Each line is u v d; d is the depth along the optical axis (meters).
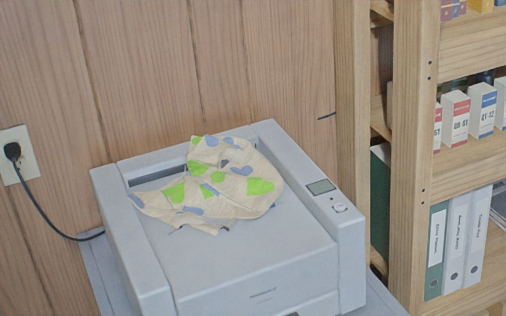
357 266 1.072
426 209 1.315
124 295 1.152
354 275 1.079
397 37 1.177
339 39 1.383
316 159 1.545
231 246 1.017
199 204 1.085
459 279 1.528
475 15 1.236
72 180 1.252
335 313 1.094
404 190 1.311
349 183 1.541
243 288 0.967
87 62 1.167
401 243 1.387
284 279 1.002
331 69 1.450
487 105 1.340
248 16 1.290
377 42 1.479
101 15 1.138
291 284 1.014
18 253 1.257
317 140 1.520
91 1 1.117
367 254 1.639
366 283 1.186
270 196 1.095
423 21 1.094
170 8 1.200
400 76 1.205
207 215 1.070
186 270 0.970
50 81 1.142
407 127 1.233
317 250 1.012
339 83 1.441
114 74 1.201
